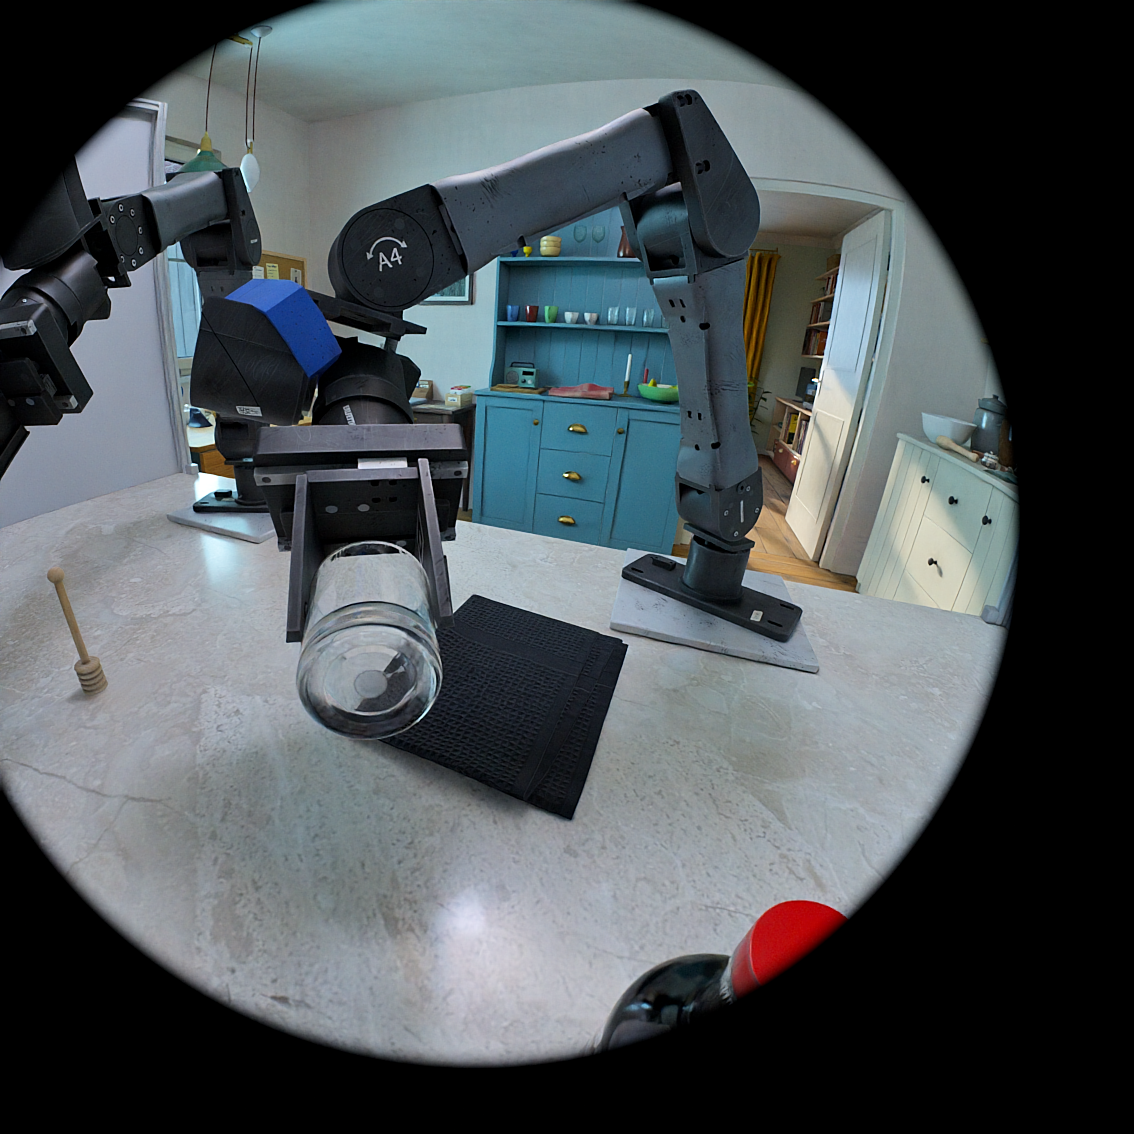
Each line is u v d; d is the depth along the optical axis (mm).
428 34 1875
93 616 442
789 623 450
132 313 771
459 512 3321
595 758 319
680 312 374
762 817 271
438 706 348
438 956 200
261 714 343
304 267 3163
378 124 2740
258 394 253
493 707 350
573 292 2663
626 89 2212
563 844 259
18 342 234
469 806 281
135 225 354
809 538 2868
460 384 3124
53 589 483
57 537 612
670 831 265
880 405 2267
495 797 288
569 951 203
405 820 270
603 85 2244
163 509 732
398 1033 164
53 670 361
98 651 392
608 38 1813
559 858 250
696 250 327
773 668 415
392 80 2340
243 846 245
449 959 199
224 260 555
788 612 470
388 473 215
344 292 275
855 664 418
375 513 236
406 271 267
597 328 2518
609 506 2578
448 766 293
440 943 206
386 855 248
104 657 386
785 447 4703
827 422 2832
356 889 229
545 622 460
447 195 252
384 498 223
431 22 1768
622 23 1661
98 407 750
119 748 297
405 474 216
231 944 193
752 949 81
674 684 394
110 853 225
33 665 363
